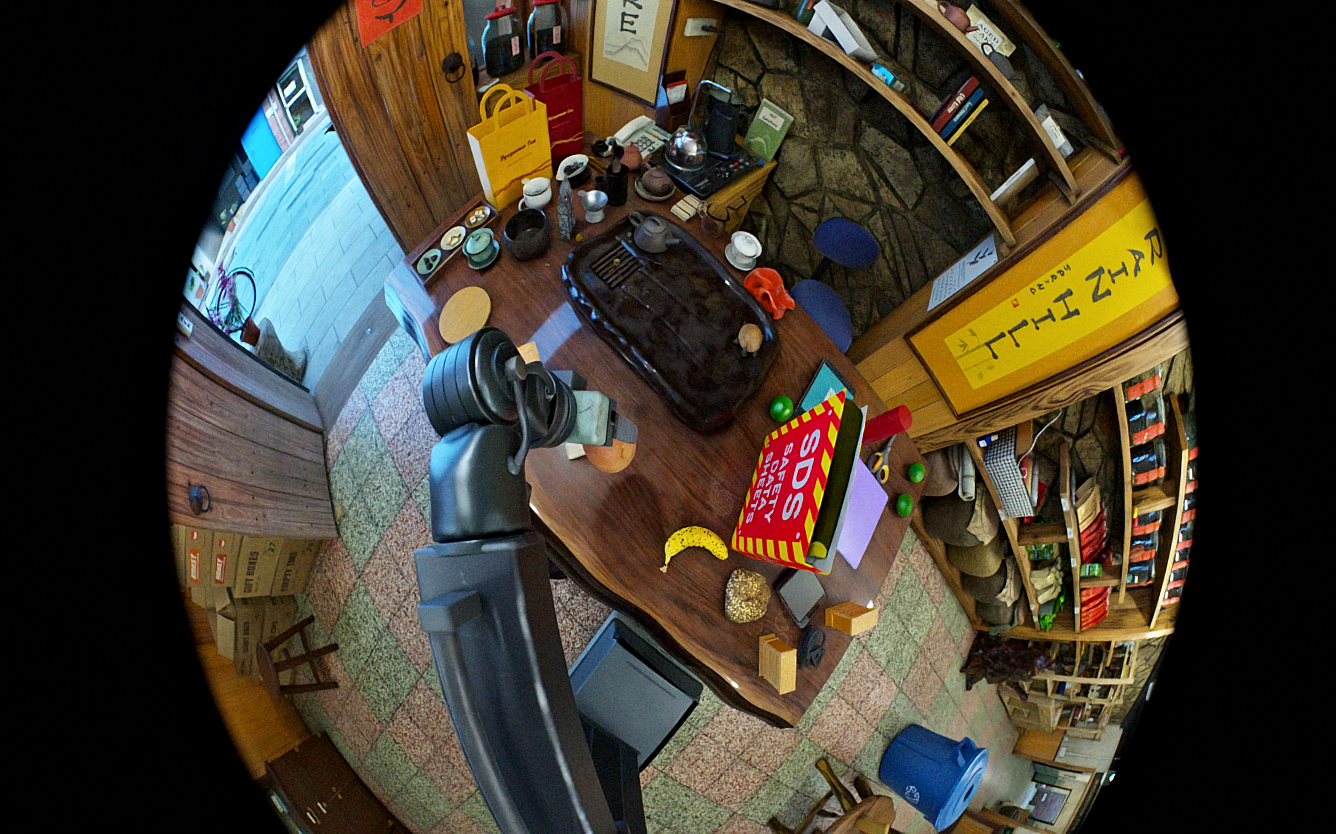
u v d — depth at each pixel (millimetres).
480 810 902
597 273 712
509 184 679
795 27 432
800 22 464
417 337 661
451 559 145
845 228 986
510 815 92
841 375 834
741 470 733
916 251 940
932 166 642
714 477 717
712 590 671
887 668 1526
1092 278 232
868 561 765
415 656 1038
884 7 271
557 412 262
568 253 689
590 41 714
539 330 693
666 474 696
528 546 180
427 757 905
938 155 593
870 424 712
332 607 917
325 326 1137
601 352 715
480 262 684
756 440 754
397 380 1249
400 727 901
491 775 97
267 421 559
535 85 550
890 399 1265
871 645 1529
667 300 724
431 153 781
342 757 626
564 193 620
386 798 681
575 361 699
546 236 689
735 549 659
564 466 654
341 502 1054
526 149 624
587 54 797
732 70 836
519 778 125
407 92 444
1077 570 642
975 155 477
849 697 1445
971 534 1230
